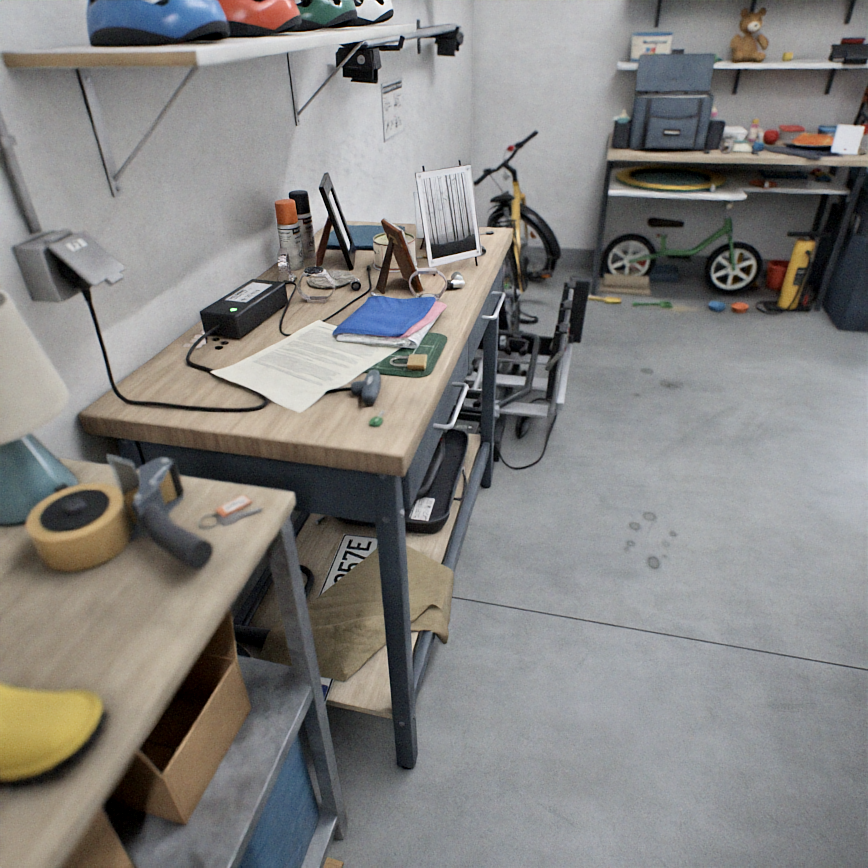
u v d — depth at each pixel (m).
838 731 1.510
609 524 2.122
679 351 3.147
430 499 1.931
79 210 1.014
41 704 0.556
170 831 0.868
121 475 0.852
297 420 1.013
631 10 3.376
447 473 2.037
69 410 1.042
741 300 3.656
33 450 0.816
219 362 1.185
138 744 0.589
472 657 1.703
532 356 2.660
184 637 0.667
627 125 3.237
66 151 0.976
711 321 3.429
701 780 1.422
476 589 1.900
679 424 2.609
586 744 1.497
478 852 1.312
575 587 1.898
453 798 1.402
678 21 3.352
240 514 0.824
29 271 0.917
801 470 2.339
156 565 0.755
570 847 1.316
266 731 0.985
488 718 1.557
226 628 0.927
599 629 1.770
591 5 3.406
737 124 3.534
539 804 1.388
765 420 2.620
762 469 2.350
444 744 1.505
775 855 1.295
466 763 1.466
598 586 1.899
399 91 2.459
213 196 1.362
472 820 1.364
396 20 2.346
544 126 3.773
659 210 3.867
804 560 1.968
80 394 1.061
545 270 3.569
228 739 0.955
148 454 1.113
